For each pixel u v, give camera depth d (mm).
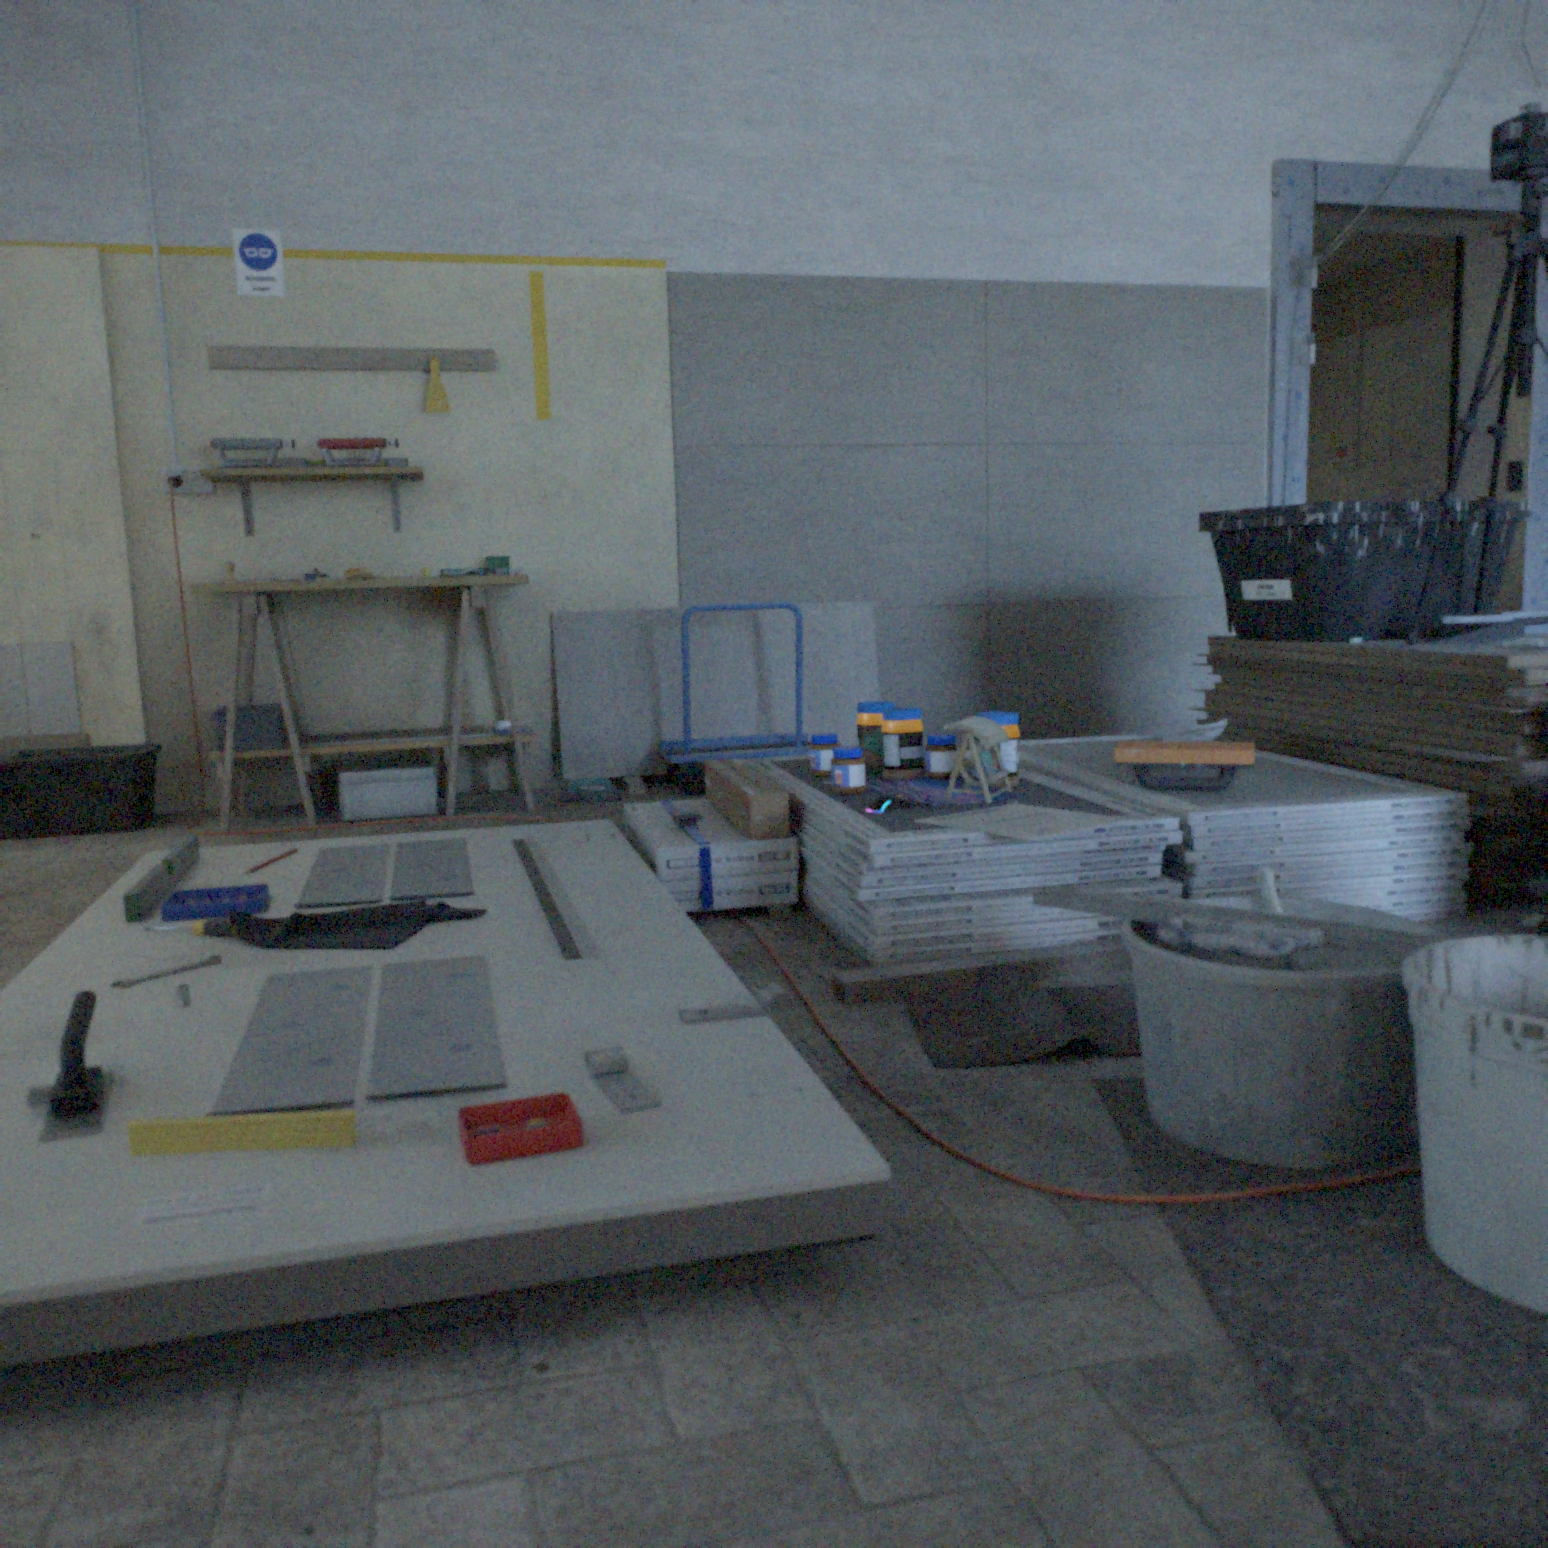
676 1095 1531
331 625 4607
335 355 4479
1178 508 5329
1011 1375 1204
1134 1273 1372
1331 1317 1276
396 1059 1673
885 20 4810
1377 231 5839
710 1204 1286
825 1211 1316
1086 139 5052
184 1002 1912
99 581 4385
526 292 4625
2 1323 1139
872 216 4889
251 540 4509
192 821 4365
